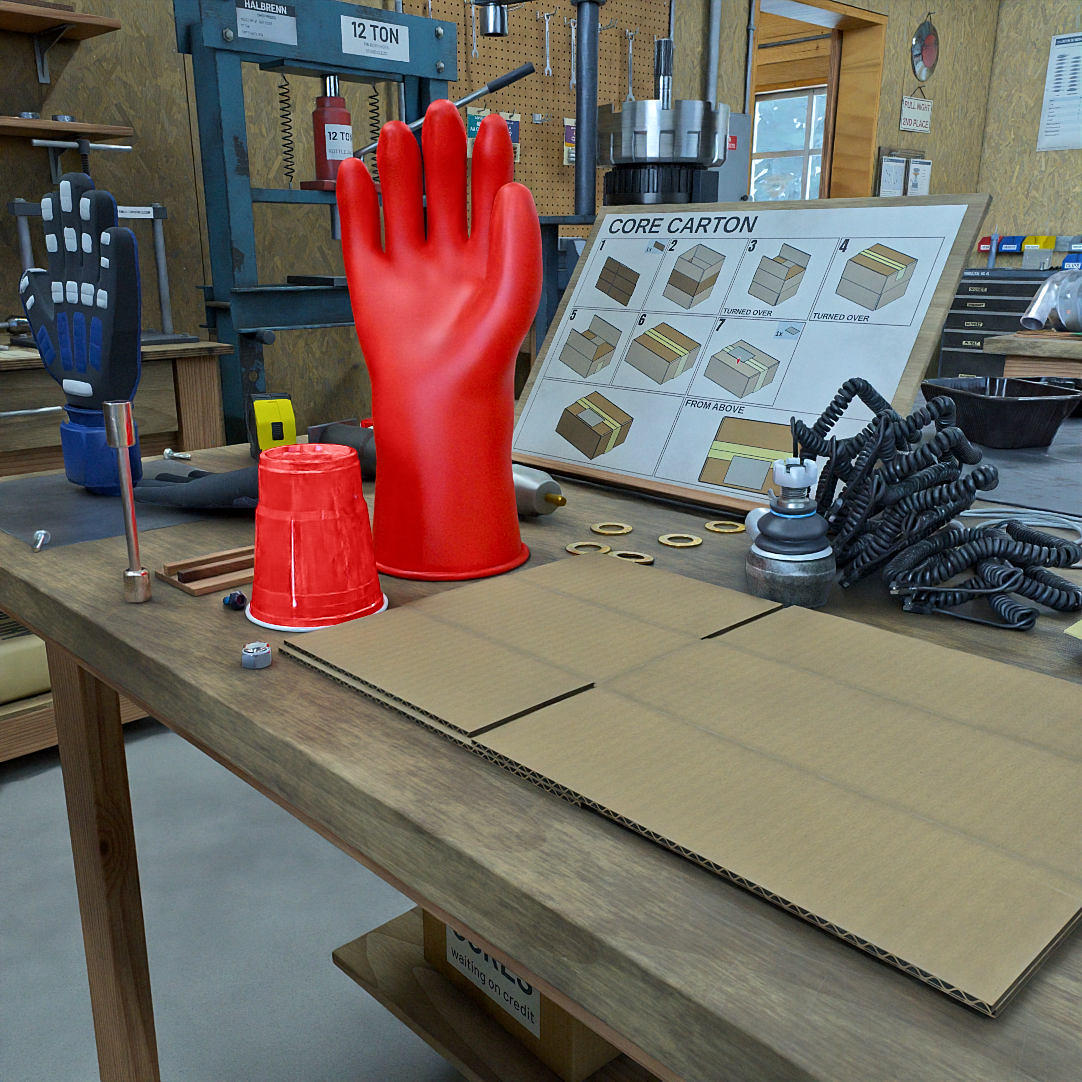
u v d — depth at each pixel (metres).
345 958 1.348
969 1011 0.345
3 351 2.109
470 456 0.765
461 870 0.436
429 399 0.754
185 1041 1.512
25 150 2.475
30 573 0.790
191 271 2.803
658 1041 0.367
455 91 3.248
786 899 0.389
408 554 0.777
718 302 1.048
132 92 2.613
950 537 0.790
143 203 2.683
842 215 0.991
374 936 1.390
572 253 2.873
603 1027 0.500
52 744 2.253
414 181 0.775
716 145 1.412
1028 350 2.610
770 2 4.366
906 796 0.461
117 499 1.012
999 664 0.605
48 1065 1.472
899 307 0.916
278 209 2.941
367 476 1.091
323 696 0.577
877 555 0.730
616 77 3.709
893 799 0.459
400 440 0.766
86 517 0.946
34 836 2.026
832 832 0.433
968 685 0.576
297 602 0.672
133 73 2.606
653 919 0.389
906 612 0.710
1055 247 5.544
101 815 1.109
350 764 0.503
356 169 0.770
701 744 0.507
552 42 3.477
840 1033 0.335
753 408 0.975
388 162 0.763
